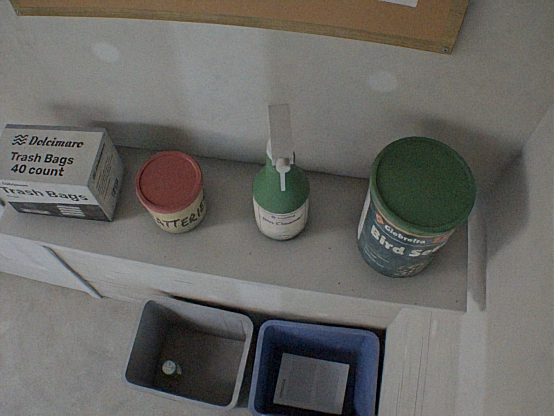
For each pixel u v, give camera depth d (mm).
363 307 1595
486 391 714
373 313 1640
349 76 664
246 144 857
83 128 782
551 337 539
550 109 633
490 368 719
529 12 506
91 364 1991
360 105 714
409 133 752
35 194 777
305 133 800
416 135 753
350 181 886
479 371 764
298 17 566
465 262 815
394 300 787
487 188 849
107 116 843
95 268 1742
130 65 711
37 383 1941
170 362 1895
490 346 738
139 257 819
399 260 729
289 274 807
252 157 891
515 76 600
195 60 683
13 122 909
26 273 2074
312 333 1803
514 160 758
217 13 579
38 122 895
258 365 1699
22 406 1891
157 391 1650
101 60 708
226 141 858
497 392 670
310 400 1889
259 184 730
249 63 673
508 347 666
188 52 670
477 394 750
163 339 2031
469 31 552
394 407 1386
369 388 1686
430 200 646
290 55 647
